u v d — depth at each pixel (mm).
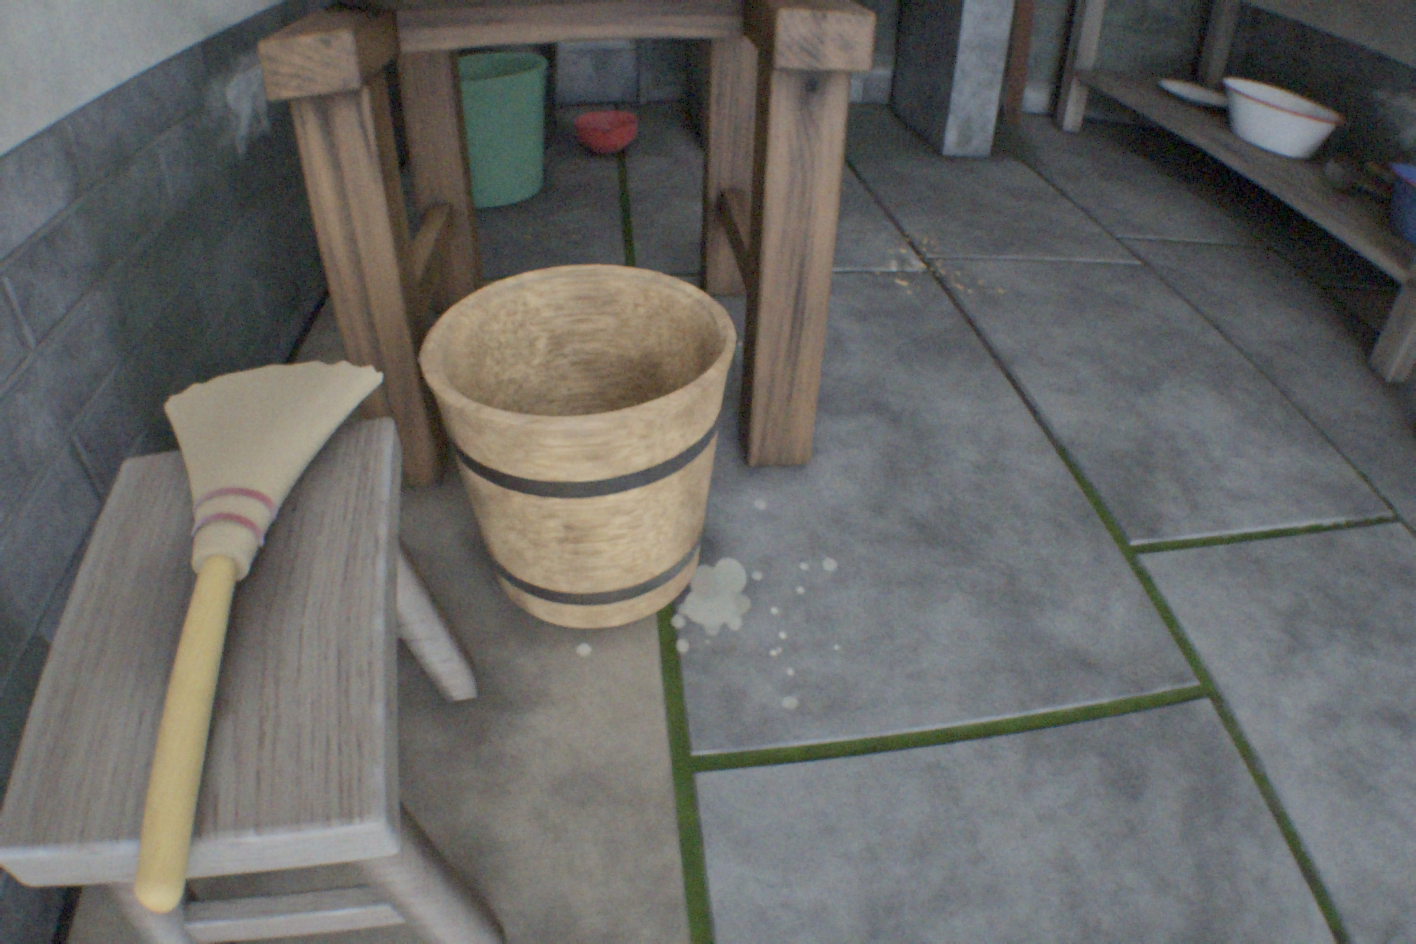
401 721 648
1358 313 1321
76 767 317
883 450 938
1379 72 1482
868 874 556
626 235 1392
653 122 1930
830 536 829
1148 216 1597
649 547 677
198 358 806
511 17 672
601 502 619
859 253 1351
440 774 612
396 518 488
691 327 715
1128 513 861
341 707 357
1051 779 613
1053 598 765
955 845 572
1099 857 557
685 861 567
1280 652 704
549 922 525
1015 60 1963
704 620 743
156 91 686
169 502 461
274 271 1023
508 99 1362
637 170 1651
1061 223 1519
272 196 1004
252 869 318
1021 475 909
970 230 1457
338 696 362
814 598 765
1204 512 863
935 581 782
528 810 592
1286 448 965
